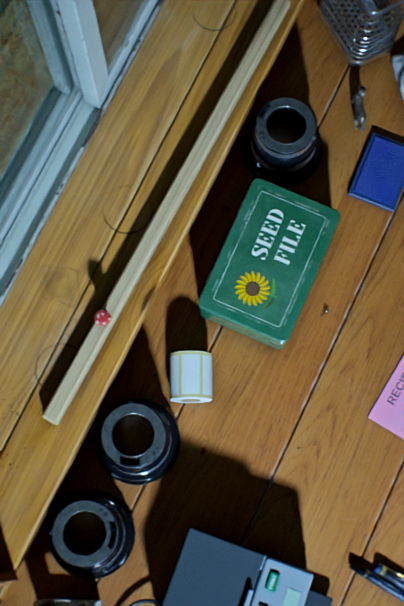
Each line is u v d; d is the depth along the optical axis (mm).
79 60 1371
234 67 1526
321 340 1516
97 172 1493
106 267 1462
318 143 1560
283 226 1477
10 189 1445
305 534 1455
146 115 1512
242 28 1540
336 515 1460
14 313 1449
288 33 1557
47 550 1455
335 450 1480
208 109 1512
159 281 1457
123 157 1498
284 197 1487
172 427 1469
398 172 1559
